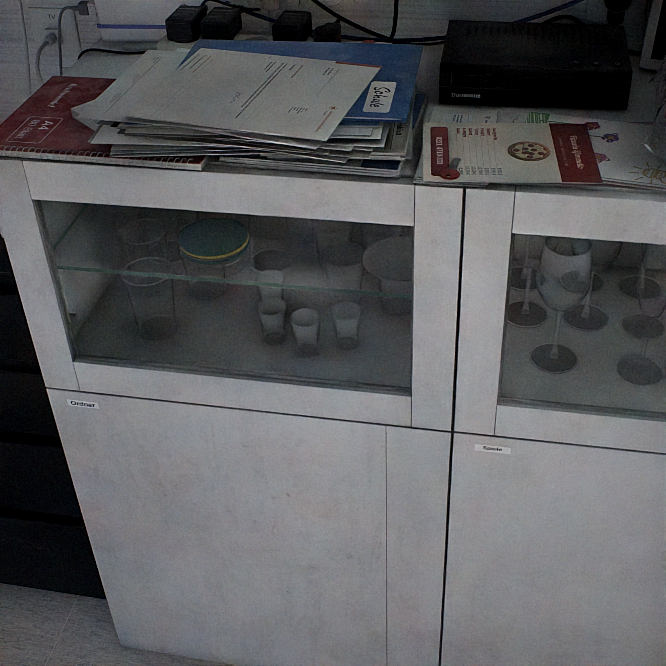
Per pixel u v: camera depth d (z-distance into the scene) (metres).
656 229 1.103
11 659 1.852
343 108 1.142
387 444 1.388
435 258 1.183
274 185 1.165
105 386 1.428
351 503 1.478
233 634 1.750
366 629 1.664
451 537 1.482
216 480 1.506
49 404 1.594
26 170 1.222
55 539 1.817
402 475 1.420
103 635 1.889
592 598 1.505
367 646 1.693
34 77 1.644
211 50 1.297
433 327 1.247
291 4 1.471
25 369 1.580
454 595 1.564
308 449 1.425
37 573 1.897
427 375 1.297
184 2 1.434
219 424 1.430
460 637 1.628
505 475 1.381
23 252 1.304
